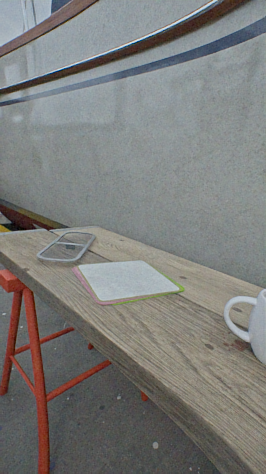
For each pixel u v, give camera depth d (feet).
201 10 2.994
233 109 2.987
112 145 4.453
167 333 1.593
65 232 3.336
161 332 1.596
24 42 5.798
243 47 2.842
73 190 5.717
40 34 5.327
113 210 4.974
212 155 3.267
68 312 1.801
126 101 4.045
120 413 3.409
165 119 3.619
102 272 2.346
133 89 3.912
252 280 3.523
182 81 3.349
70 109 5.065
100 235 3.628
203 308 1.980
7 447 3.015
